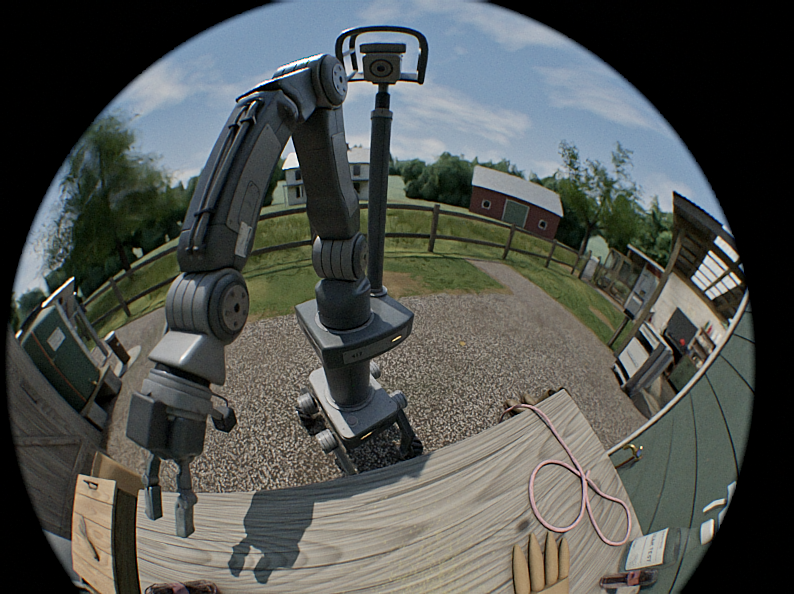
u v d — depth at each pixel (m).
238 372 1.453
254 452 1.040
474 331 1.963
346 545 0.168
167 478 0.772
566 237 29.659
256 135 0.087
